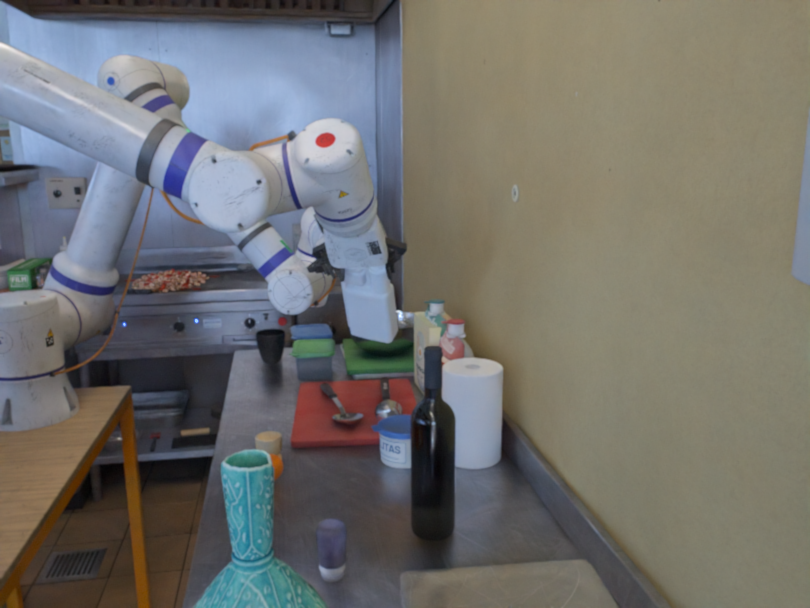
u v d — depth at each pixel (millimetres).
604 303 1095
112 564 2625
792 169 682
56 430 1587
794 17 671
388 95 3096
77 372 3023
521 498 1340
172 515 2967
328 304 3006
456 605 900
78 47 3209
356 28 3388
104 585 2501
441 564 1133
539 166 1342
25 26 3156
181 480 3275
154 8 3123
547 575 961
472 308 1864
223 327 3011
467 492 1365
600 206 1094
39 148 3270
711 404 829
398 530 1233
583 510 1156
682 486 899
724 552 817
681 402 893
